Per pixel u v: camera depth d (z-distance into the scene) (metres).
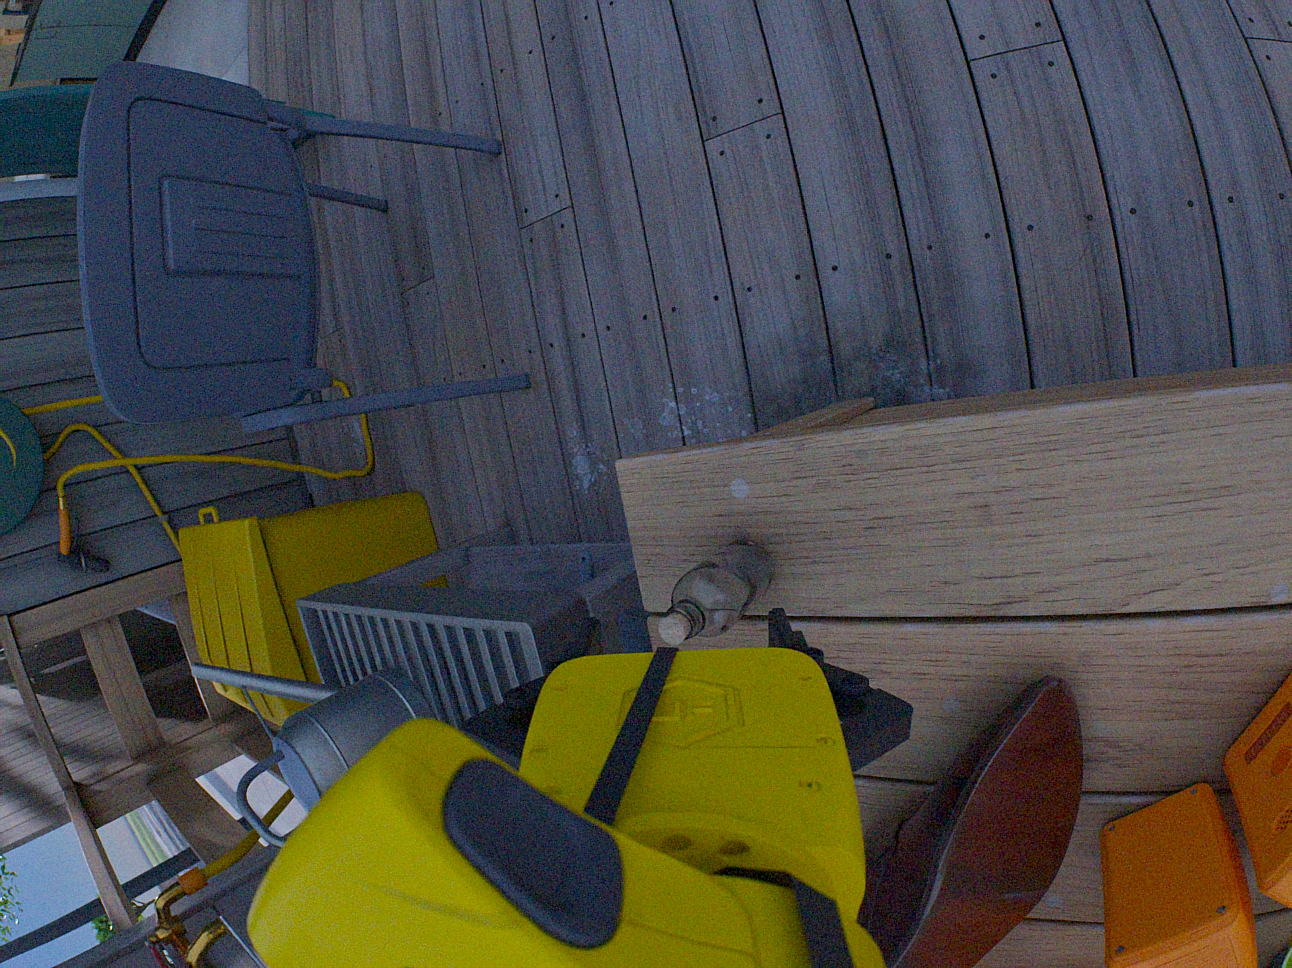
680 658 0.210
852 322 0.864
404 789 0.073
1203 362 0.615
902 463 0.314
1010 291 0.734
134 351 0.544
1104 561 0.267
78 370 1.245
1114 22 0.548
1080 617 0.285
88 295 0.478
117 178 0.486
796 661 0.202
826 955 0.080
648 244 1.009
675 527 0.402
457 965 0.068
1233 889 0.174
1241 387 0.214
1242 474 0.220
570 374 1.166
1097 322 0.682
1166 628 0.254
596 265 1.074
